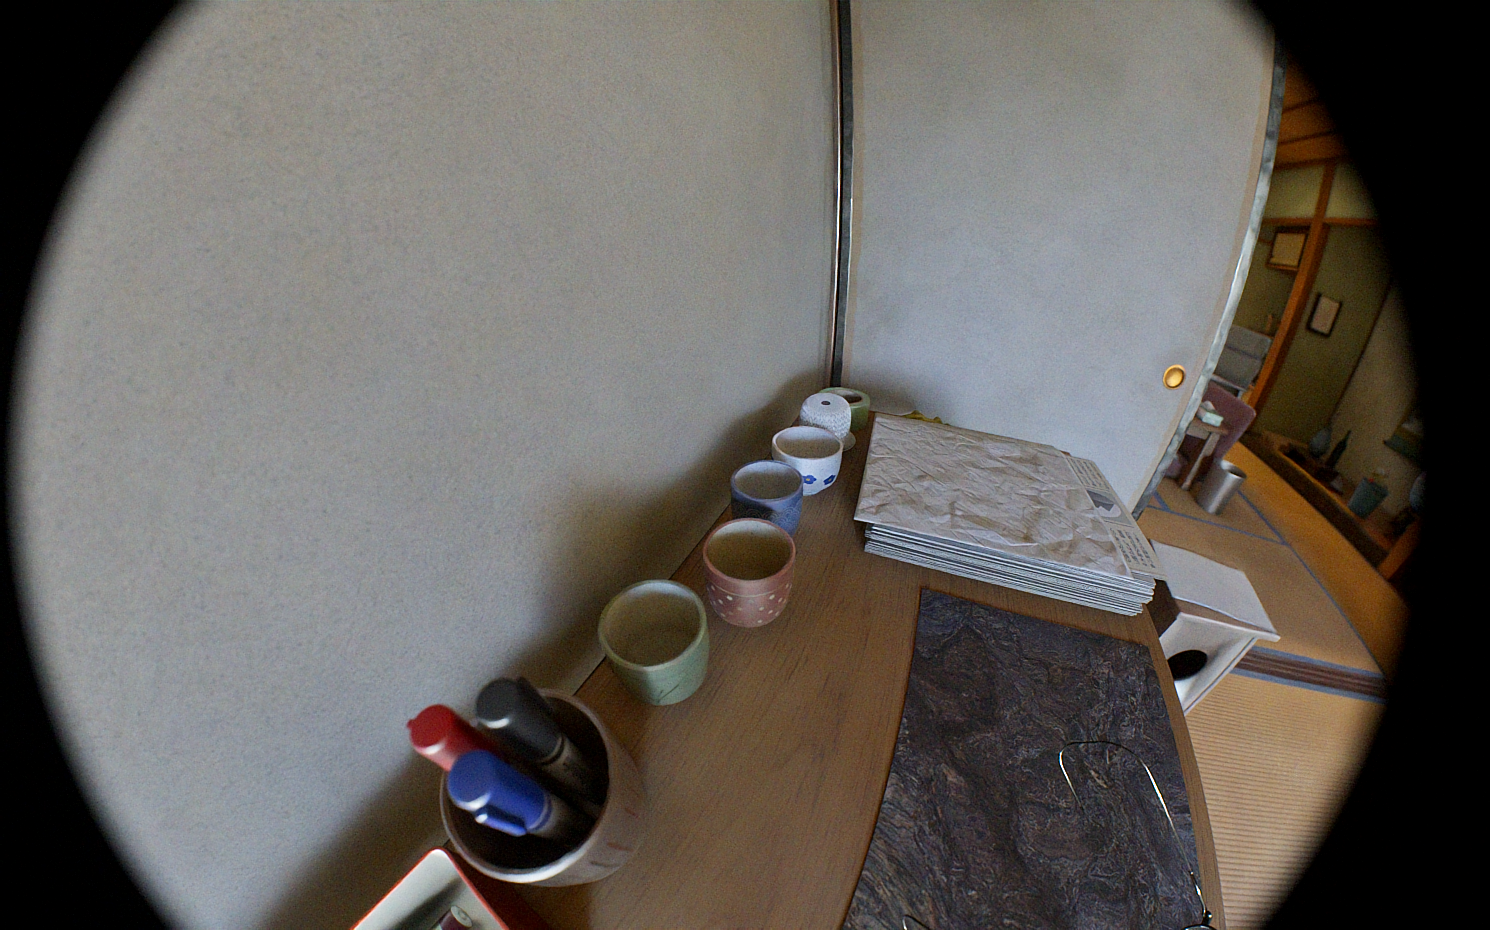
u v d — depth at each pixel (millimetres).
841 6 496
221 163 56
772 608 265
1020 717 197
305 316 104
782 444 469
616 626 244
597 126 201
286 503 111
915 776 182
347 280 115
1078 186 484
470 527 203
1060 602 270
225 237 67
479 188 154
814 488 418
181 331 63
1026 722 192
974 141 549
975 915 108
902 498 341
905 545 330
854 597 312
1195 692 497
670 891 142
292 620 114
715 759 208
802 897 135
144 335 51
